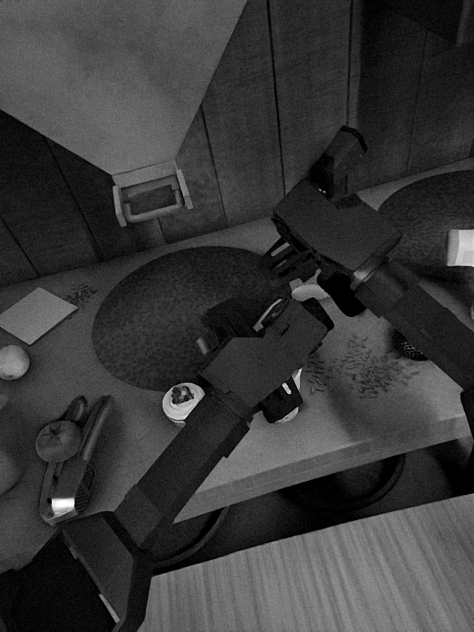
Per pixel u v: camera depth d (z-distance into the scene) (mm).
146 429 755
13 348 859
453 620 686
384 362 769
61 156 915
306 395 751
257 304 904
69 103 590
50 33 535
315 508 1060
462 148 1112
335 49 903
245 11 830
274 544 778
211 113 923
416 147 1081
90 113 603
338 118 991
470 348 446
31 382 863
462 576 717
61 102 587
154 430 751
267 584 743
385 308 457
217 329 546
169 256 1052
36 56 547
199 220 1073
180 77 597
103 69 571
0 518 697
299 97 943
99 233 1039
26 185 937
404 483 1158
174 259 1042
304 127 985
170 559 1031
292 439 703
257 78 902
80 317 963
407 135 1055
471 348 446
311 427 712
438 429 706
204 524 1156
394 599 709
